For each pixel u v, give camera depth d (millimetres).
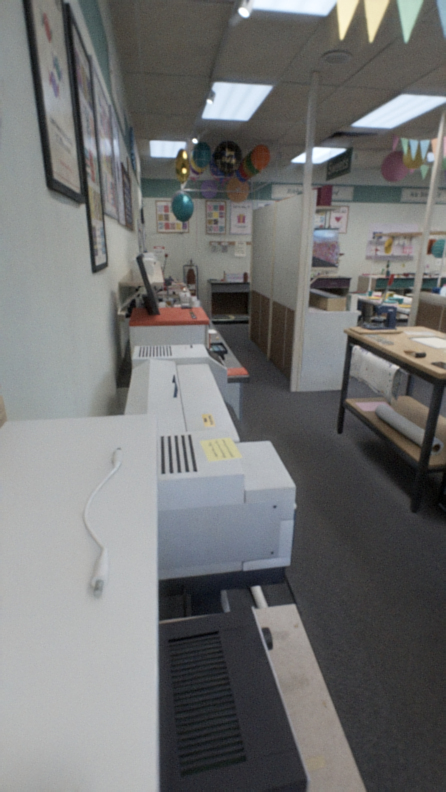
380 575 2031
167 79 3723
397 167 5885
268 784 446
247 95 4053
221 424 1118
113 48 2786
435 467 2427
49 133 890
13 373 631
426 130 5324
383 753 1322
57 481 399
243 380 2077
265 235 5632
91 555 305
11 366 624
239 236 8139
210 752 473
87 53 1472
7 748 189
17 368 649
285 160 7307
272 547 900
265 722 503
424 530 2352
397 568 2076
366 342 2912
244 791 440
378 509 2535
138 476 408
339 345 4416
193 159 5584
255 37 2950
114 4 2551
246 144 6164
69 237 1085
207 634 657
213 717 508
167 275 8185
